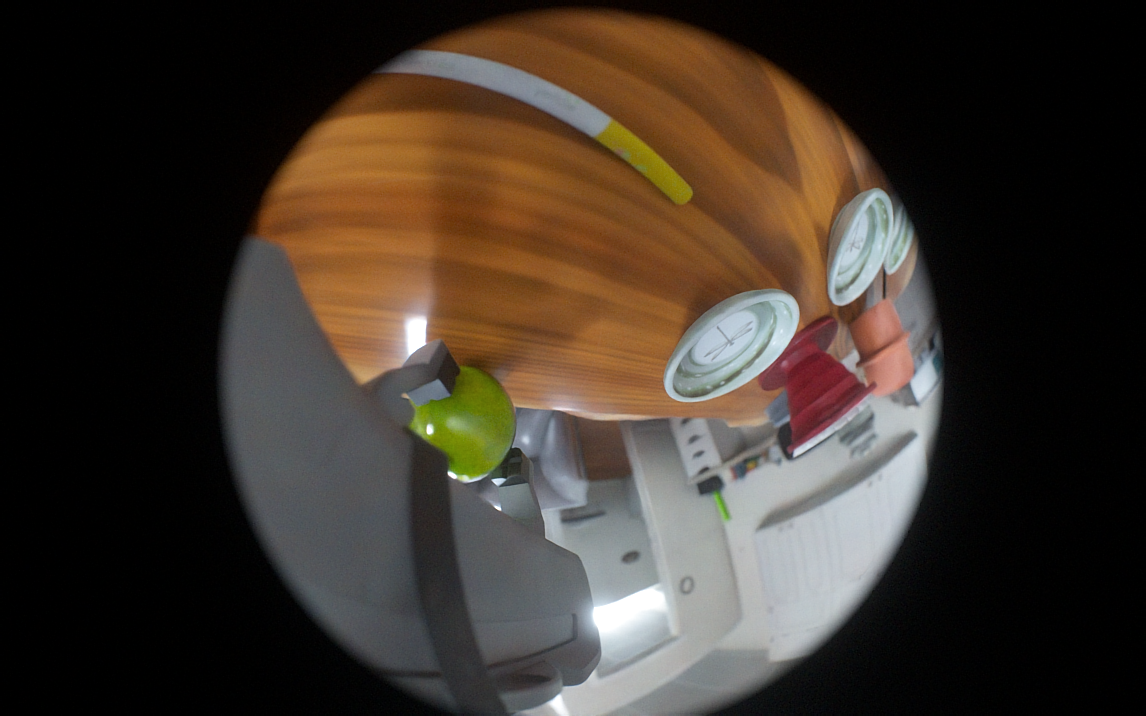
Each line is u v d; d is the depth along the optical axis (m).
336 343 0.085
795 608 0.700
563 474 0.750
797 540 1.000
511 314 0.103
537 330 0.114
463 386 0.093
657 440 2.247
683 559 1.568
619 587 3.394
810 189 0.059
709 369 0.157
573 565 0.110
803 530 0.995
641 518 4.507
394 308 0.084
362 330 0.086
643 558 3.942
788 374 0.192
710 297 0.116
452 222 0.065
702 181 0.065
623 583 3.471
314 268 0.053
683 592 1.345
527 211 0.069
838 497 0.835
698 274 0.102
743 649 0.981
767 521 1.442
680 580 1.432
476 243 0.074
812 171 0.050
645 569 3.796
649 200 0.072
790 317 0.108
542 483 1.150
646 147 0.050
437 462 0.051
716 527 1.900
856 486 0.730
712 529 1.868
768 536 1.226
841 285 0.098
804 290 0.119
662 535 1.651
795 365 0.184
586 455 2.961
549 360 0.134
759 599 1.231
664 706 0.533
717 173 0.062
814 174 0.051
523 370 0.136
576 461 0.705
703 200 0.072
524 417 0.847
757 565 1.438
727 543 1.816
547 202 0.068
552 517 1.418
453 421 0.084
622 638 2.344
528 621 0.056
